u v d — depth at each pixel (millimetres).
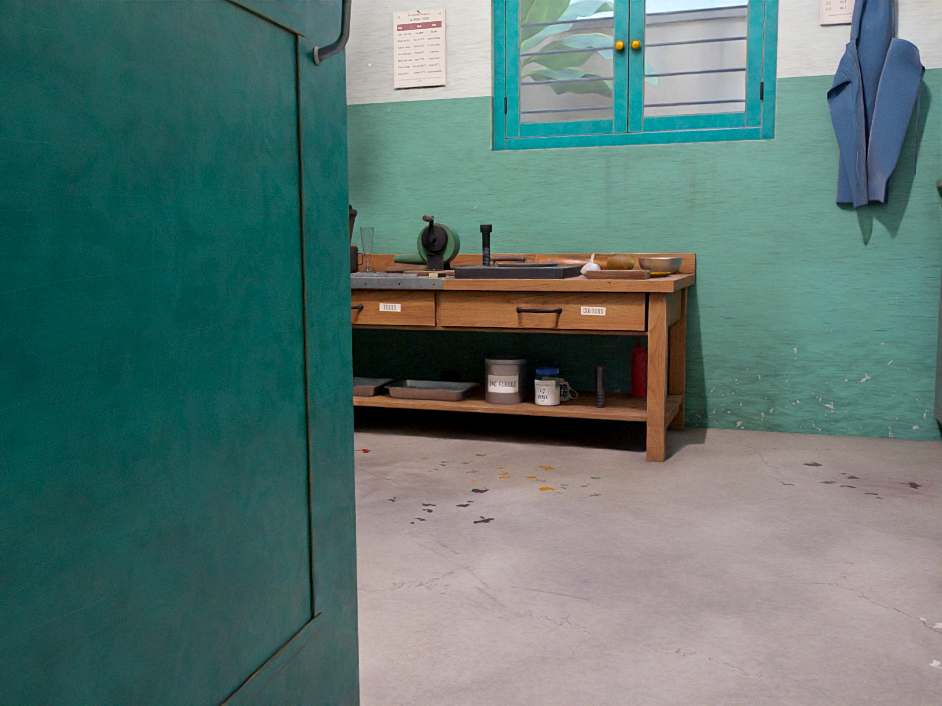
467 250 3580
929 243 3048
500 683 1432
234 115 918
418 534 2163
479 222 3551
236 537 941
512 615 1691
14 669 640
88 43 701
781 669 1471
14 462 636
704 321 3315
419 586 1837
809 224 3163
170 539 824
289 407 1054
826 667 1477
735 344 3289
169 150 809
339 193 1181
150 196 783
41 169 655
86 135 701
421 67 3546
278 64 1008
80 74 693
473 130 3518
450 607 1731
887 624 1639
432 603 1750
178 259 827
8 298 627
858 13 2983
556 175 3432
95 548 723
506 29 3462
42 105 655
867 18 2987
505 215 3514
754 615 1683
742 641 1574
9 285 628
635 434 3253
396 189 3649
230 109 910
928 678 1437
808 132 3131
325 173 1137
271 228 1001
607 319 2851
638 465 2807
